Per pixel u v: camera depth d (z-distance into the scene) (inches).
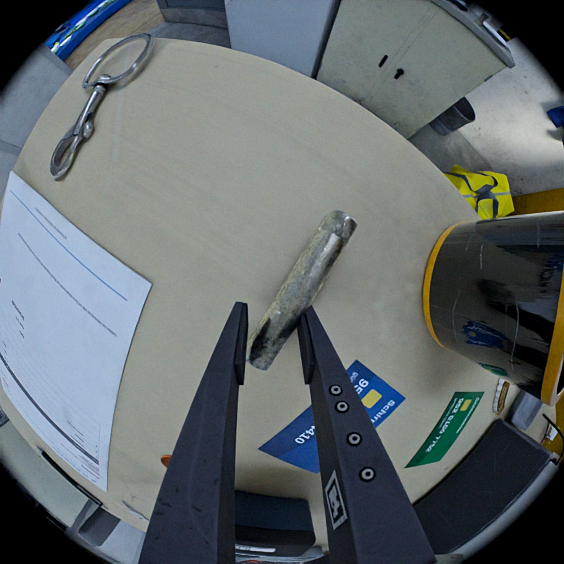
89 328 4.04
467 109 31.18
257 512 3.93
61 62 14.88
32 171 3.44
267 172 4.07
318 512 5.15
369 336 4.50
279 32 24.73
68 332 4.00
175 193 3.99
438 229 4.40
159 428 4.42
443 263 3.84
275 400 4.50
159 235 4.05
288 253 4.24
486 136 34.48
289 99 3.93
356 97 35.84
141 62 3.20
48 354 3.98
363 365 4.52
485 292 2.61
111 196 3.87
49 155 3.48
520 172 32.88
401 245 4.37
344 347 4.48
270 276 4.26
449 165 41.86
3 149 15.37
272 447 4.60
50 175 3.58
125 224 3.96
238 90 3.83
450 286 3.53
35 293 3.81
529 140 22.32
